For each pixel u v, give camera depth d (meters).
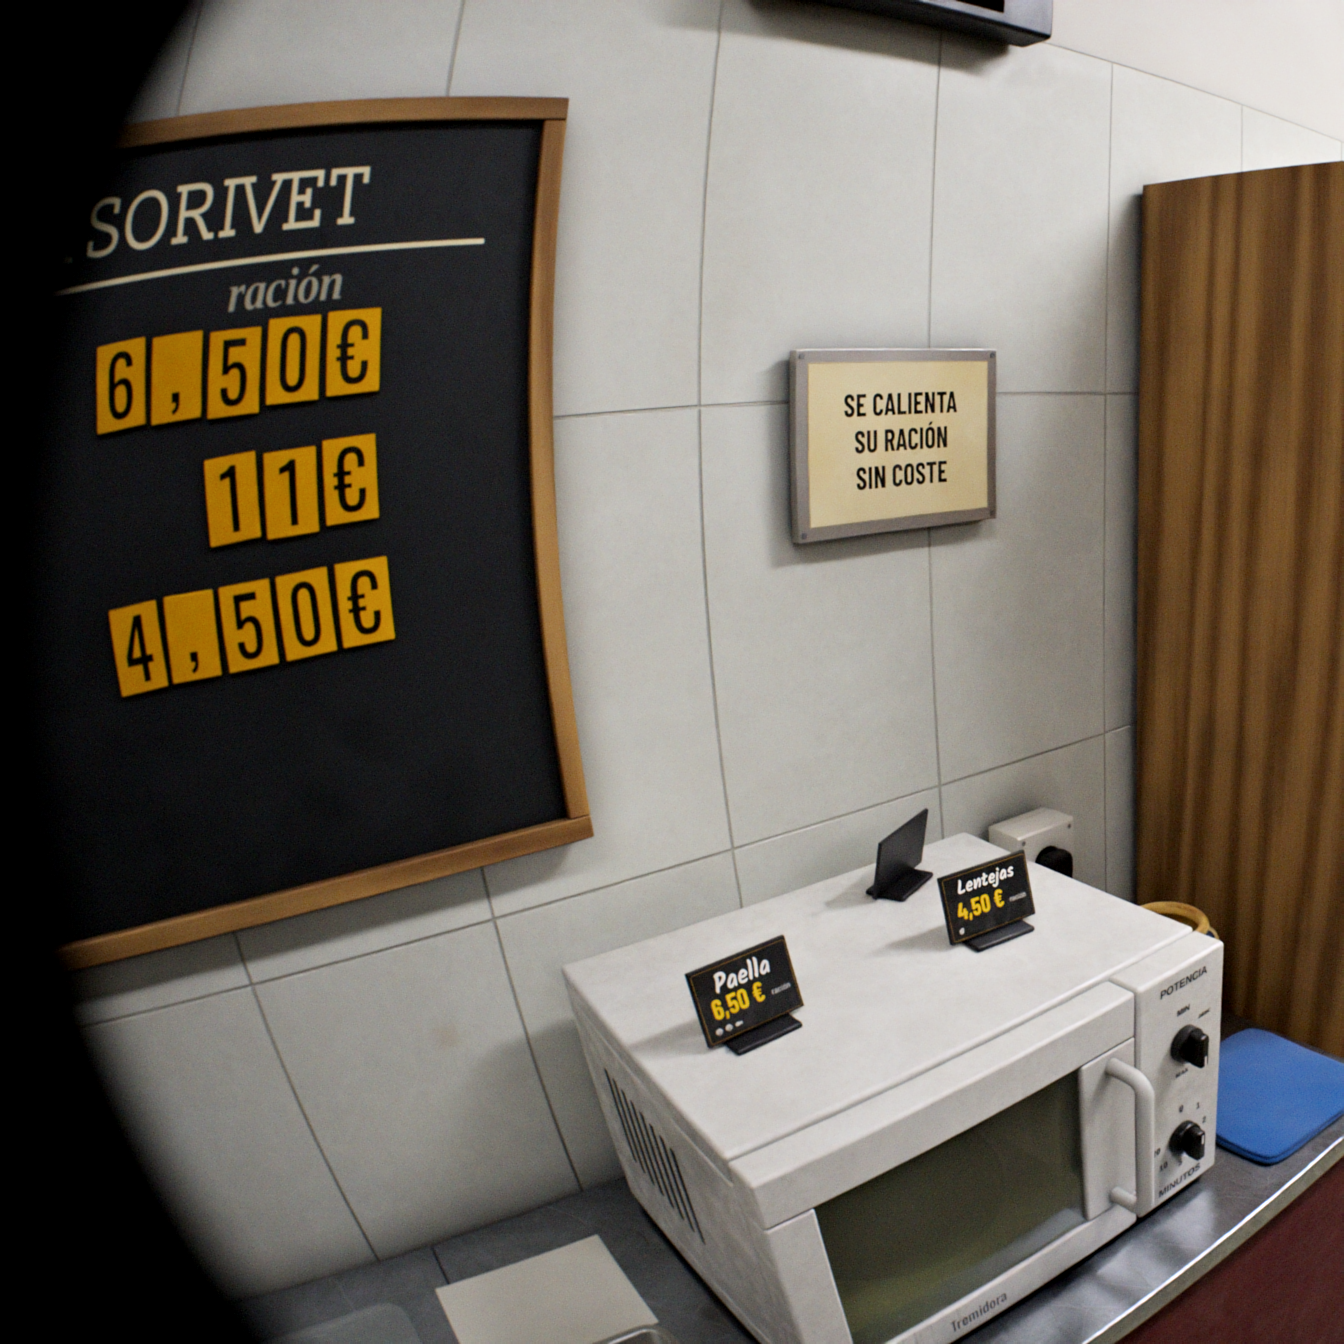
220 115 0.419
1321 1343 1.107
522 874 0.752
